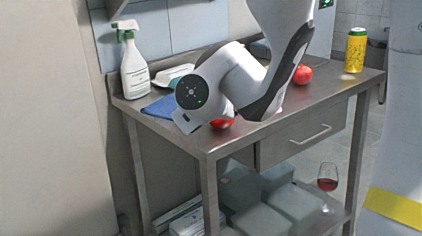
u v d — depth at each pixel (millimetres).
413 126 421
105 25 1338
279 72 662
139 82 1355
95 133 1363
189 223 1633
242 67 750
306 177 2374
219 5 1614
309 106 1239
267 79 691
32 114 1212
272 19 594
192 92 732
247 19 1745
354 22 3991
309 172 2418
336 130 1394
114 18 1322
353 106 3218
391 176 434
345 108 1383
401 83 423
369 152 2590
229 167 1994
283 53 633
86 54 1335
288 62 642
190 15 1540
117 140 1520
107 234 1539
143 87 1375
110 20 1327
